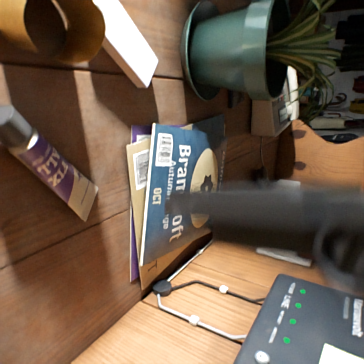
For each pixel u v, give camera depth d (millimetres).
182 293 449
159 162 390
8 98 230
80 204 293
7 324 259
